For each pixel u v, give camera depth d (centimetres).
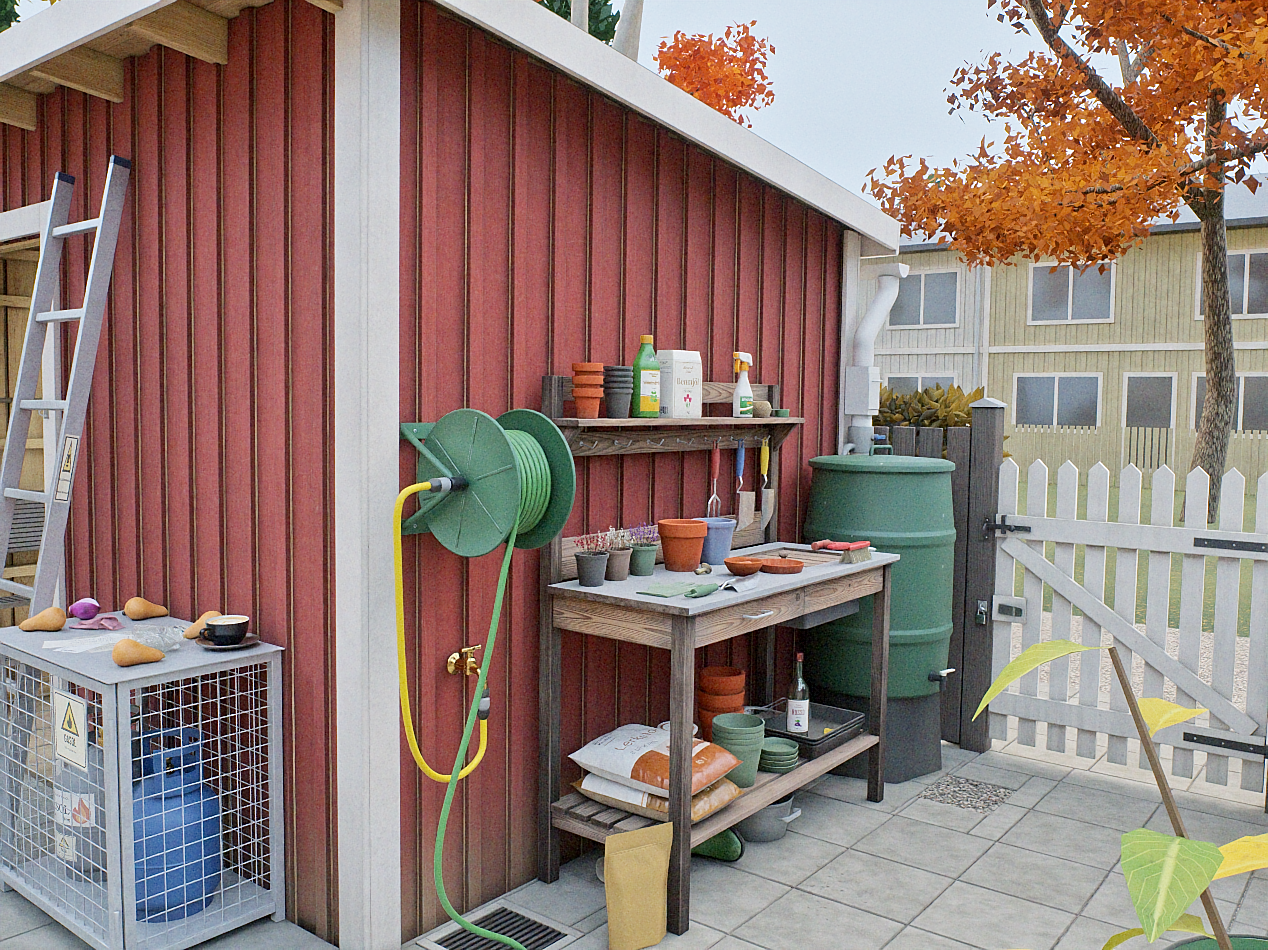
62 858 285.1
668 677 359.9
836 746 354.1
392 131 251.0
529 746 306.6
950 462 396.2
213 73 285.9
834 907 291.5
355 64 243.9
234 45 282.9
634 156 327.6
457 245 275.1
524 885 302.7
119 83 320.3
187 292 299.1
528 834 308.1
